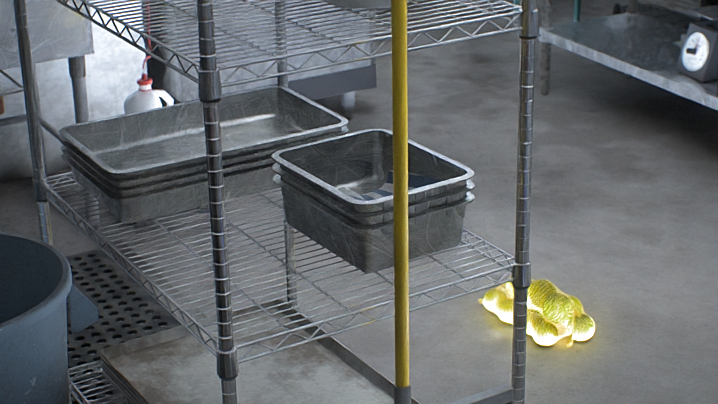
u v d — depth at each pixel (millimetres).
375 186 2647
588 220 4245
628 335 3544
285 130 2938
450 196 2400
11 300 2830
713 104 4498
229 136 2909
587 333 3488
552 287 3559
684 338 3522
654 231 4156
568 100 5341
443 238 2450
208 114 1988
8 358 2452
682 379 3329
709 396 3252
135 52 4746
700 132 4970
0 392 2466
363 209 2327
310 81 4962
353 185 2647
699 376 3341
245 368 2926
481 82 5579
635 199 4394
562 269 3921
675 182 4523
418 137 4981
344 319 3662
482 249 4061
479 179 4584
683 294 3757
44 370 2543
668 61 4875
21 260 2788
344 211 2341
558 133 4990
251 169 2694
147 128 2881
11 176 4650
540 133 4994
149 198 2604
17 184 4629
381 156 2664
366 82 5093
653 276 3866
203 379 2885
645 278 3855
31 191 4567
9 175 4646
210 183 2032
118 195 2582
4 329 2410
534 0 2236
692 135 4942
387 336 3567
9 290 2824
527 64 2275
